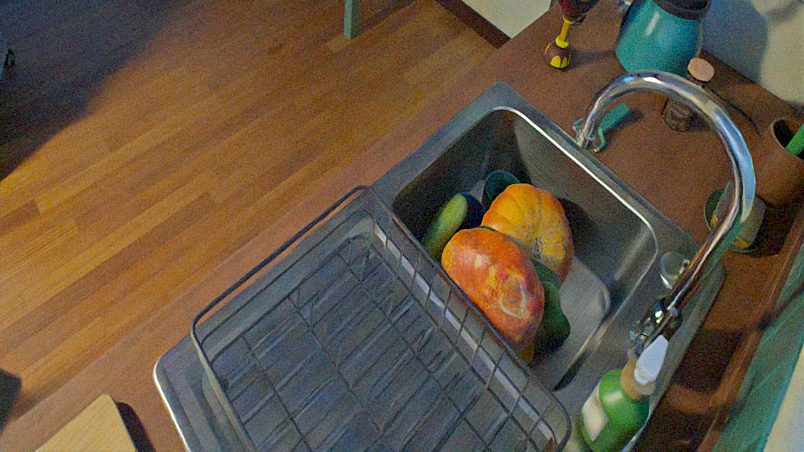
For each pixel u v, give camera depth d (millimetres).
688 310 820
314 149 2174
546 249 957
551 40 1236
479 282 814
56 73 2353
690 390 744
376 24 2718
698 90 596
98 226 1883
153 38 2544
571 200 1038
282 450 671
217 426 682
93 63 2409
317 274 831
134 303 1714
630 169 1001
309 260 838
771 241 915
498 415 712
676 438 703
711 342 792
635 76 647
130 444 642
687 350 780
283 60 2502
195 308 778
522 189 984
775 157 903
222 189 2020
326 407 708
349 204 908
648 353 602
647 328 729
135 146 2123
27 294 1706
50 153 2072
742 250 881
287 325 776
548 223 963
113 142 2128
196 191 2007
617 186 970
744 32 1180
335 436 685
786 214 954
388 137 1015
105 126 2178
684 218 936
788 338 623
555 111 1087
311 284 819
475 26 2711
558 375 919
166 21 2630
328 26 2684
